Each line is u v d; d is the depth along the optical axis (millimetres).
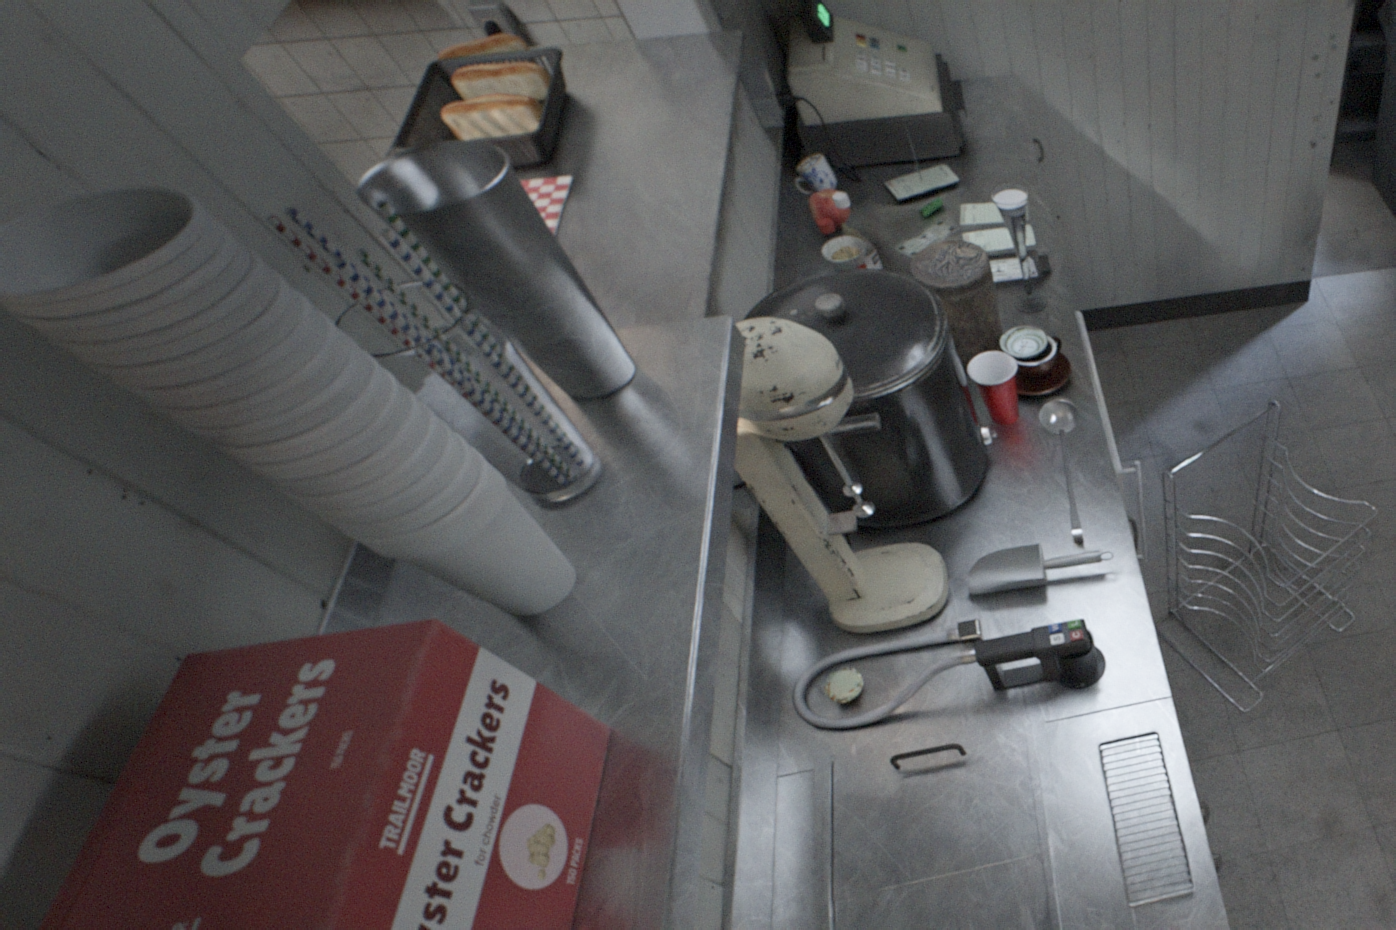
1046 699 1209
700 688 547
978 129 2087
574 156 1297
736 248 1448
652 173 1275
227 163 526
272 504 510
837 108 1871
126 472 434
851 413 1135
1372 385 2920
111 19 473
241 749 358
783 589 1302
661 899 463
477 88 1338
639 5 1484
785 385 868
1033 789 1112
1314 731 2181
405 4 1841
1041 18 2153
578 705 527
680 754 511
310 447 406
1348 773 2117
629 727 520
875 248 1805
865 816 1094
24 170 416
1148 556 2489
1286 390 2899
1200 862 1082
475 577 512
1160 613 2377
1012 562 1325
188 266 344
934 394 1196
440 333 495
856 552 1350
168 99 496
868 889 1042
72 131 441
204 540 466
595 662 545
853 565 1224
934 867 1059
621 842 480
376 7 1834
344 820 342
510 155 1292
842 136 1914
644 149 1312
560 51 1371
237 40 551
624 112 1373
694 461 644
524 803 433
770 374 859
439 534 473
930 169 1956
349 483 427
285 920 320
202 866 331
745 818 1018
